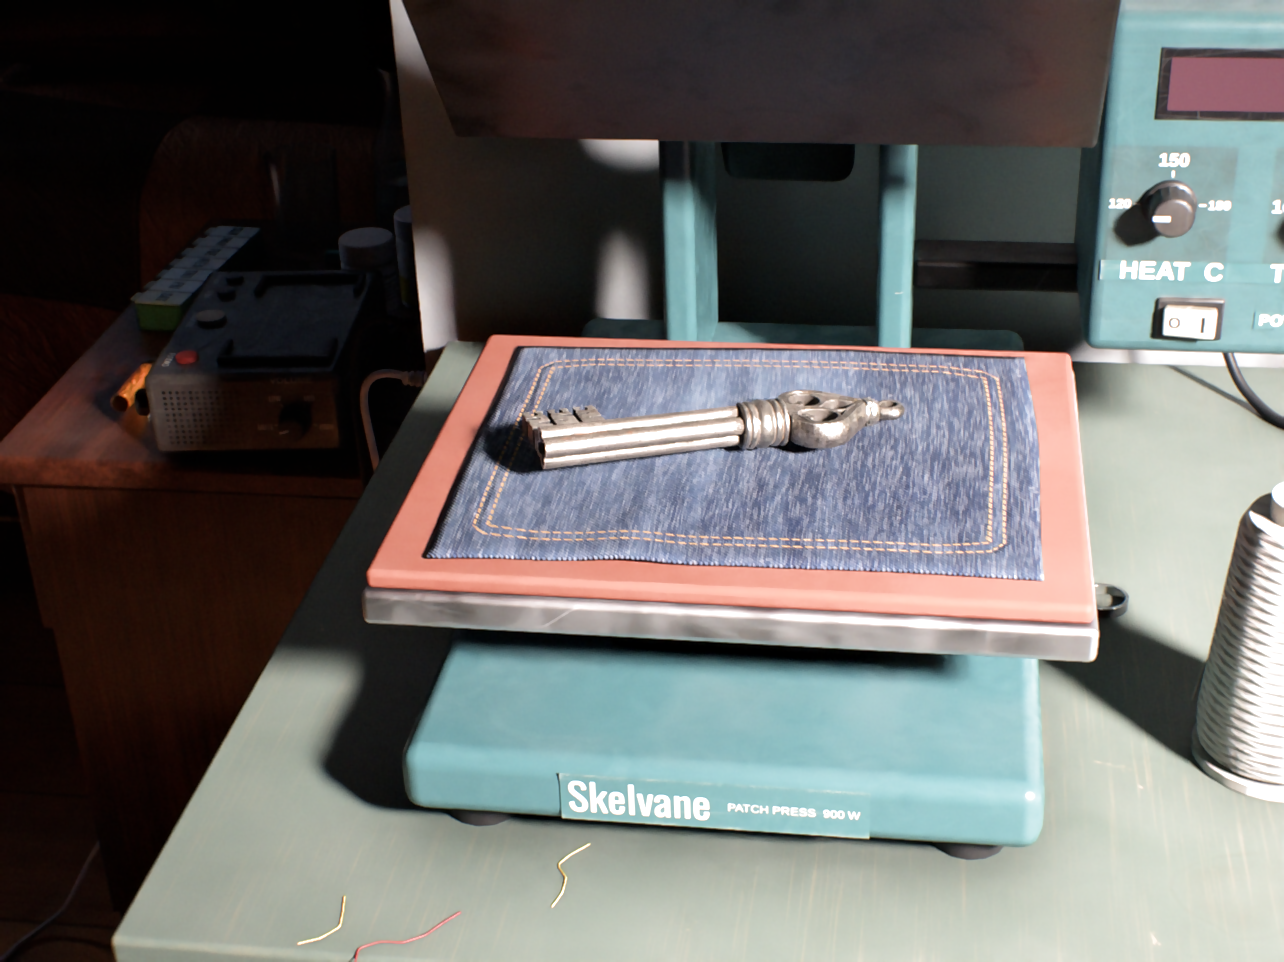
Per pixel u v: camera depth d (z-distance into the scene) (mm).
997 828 676
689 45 729
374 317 1276
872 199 1053
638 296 1101
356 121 2139
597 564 695
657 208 1074
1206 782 733
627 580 685
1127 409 1005
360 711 791
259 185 2087
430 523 724
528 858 707
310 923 680
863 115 763
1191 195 810
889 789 677
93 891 1921
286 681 812
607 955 661
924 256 920
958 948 659
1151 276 833
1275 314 833
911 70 731
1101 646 815
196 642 1596
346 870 705
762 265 1081
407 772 704
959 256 918
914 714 709
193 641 1596
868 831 684
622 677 736
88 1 2258
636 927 673
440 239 1102
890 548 694
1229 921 666
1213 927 664
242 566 1553
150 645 1605
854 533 705
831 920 673
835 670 735
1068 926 666
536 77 759
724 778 685
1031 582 675
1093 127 756
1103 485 935
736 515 719
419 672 815
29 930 1874
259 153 2096
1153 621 830
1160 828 710
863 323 1089
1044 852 701
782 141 787
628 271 1094
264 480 1496
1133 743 756
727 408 754
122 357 1679
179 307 1710
